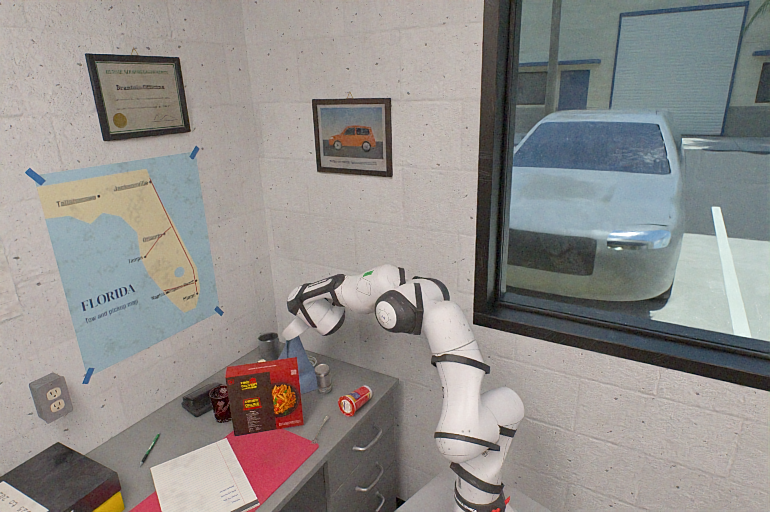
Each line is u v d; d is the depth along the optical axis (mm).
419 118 1492
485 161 1419
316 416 1584
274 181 1882
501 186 1509
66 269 1331
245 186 1849
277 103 1760
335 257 1836
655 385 1364
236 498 1260
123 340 1506
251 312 1975
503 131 1454
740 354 1305
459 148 1454
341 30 1540
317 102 1651
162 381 1653
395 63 1479
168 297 1624
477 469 1148
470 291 1580
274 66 1718
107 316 1451
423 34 1407
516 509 1313
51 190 1270
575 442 1546
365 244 1744
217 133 1702
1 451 1258
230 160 1769
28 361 1282
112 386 1498
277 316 2110
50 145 1254
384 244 1701
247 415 1483
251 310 1973
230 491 1282
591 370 1448
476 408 1085
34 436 1322
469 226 1513
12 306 1227
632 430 1438
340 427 1530
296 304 1438
